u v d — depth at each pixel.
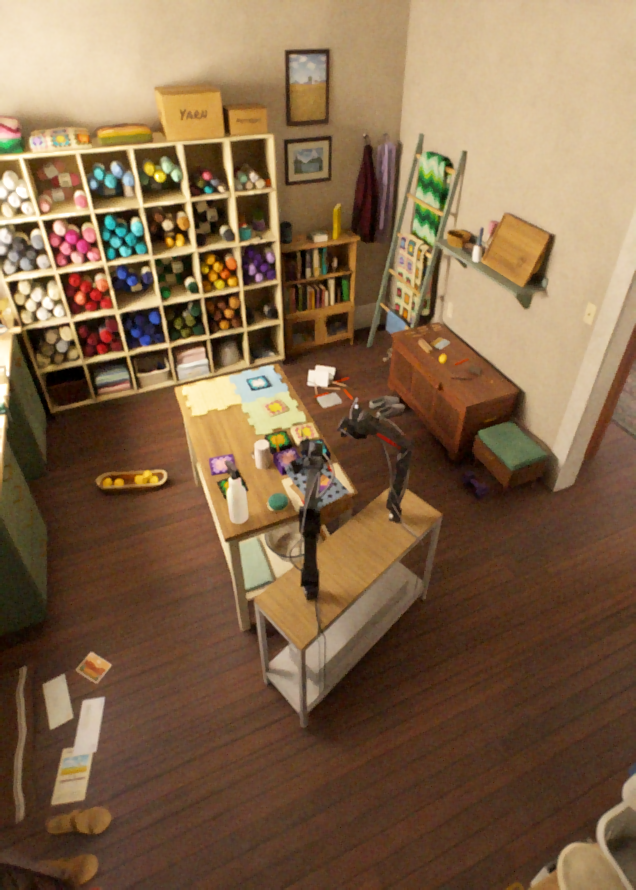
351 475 3.806
